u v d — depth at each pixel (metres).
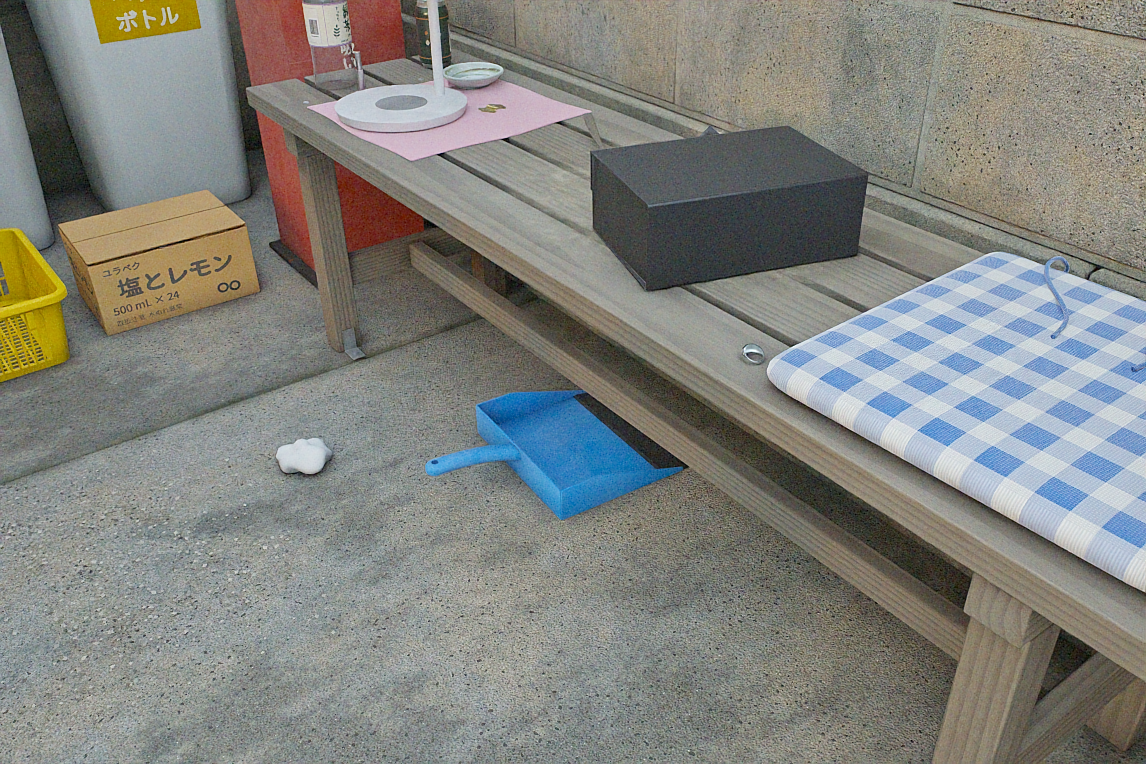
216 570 1.257
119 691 1.097
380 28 1.767
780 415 0.783
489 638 1.152
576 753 1.018
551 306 1.835
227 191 2.262
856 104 1.143
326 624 1.176
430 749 1.026
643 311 0.931
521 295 1.874
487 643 1.146
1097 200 0.950
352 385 1.619
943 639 0.968
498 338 1.739
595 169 1.044
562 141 1.337
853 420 0.742
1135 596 0.611
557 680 1.099
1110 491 0.647
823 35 1.149
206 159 2.200
